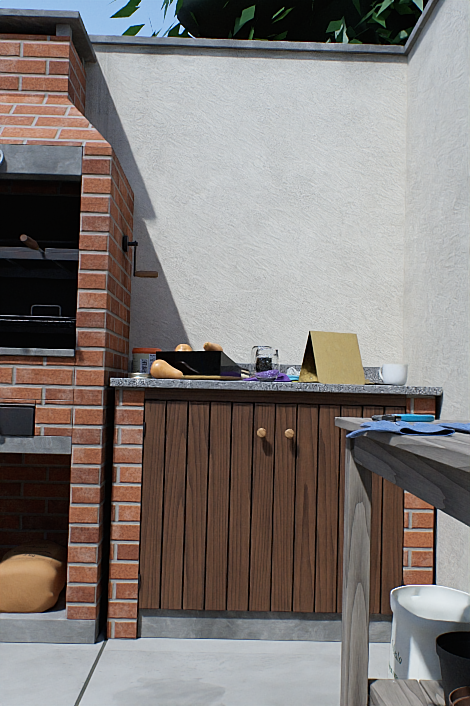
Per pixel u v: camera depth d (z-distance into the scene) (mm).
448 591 1846
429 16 2656
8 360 2312
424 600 1860
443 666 1309
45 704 1849
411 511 2367
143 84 2947
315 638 2363
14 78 2614
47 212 2833
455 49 2338
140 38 2934
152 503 2353
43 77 2616
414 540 2363
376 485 2369
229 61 2957
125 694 1922
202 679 2033
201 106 2947
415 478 1005
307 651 2272
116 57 2949
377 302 2928
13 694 1902
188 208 2929
